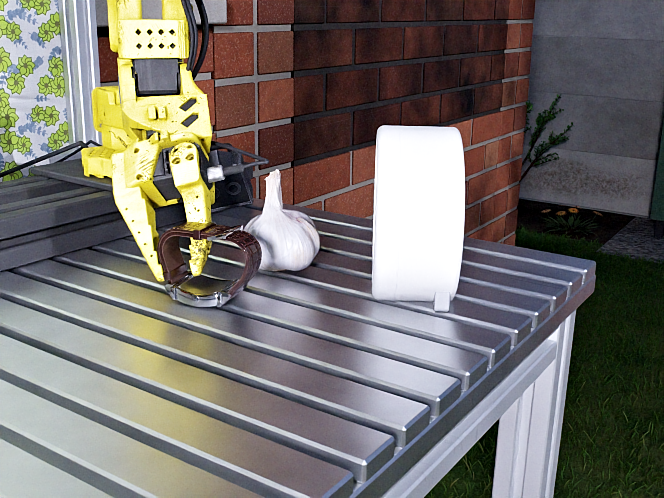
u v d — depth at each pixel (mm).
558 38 4310
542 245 3689
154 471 339
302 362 453
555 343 609
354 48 1630
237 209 769
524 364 571
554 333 612
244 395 406
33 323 492
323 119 1575
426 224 485
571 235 3821
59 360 442
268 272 597
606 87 4232
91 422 378
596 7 4160
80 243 635
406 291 515
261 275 585
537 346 534
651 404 2247
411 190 486
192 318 504
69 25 882
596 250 3667
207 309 519
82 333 479
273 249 568
